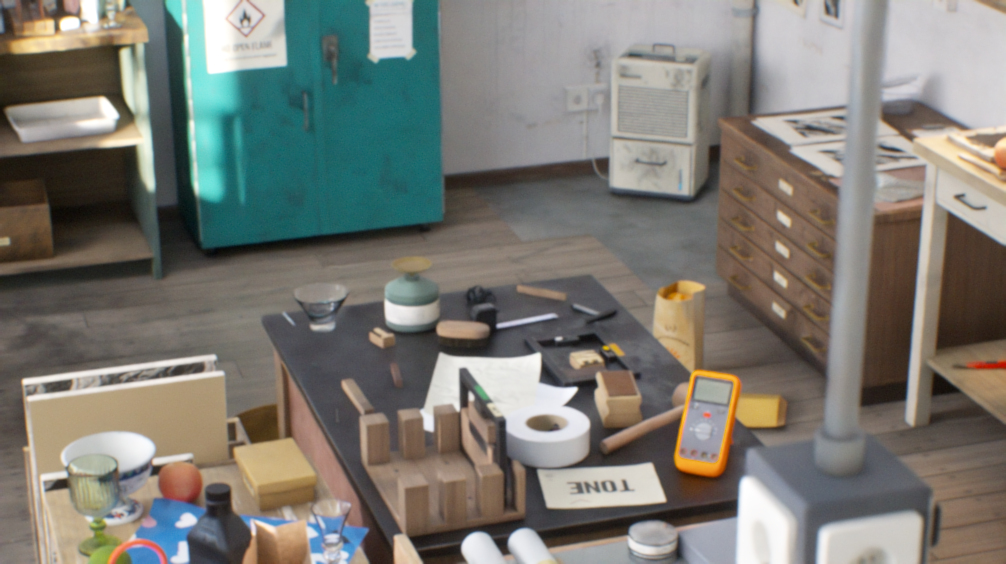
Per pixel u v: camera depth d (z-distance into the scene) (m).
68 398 4.041
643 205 7.625
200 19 6.764
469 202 7.690
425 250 7.214
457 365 4.042
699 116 7.540
